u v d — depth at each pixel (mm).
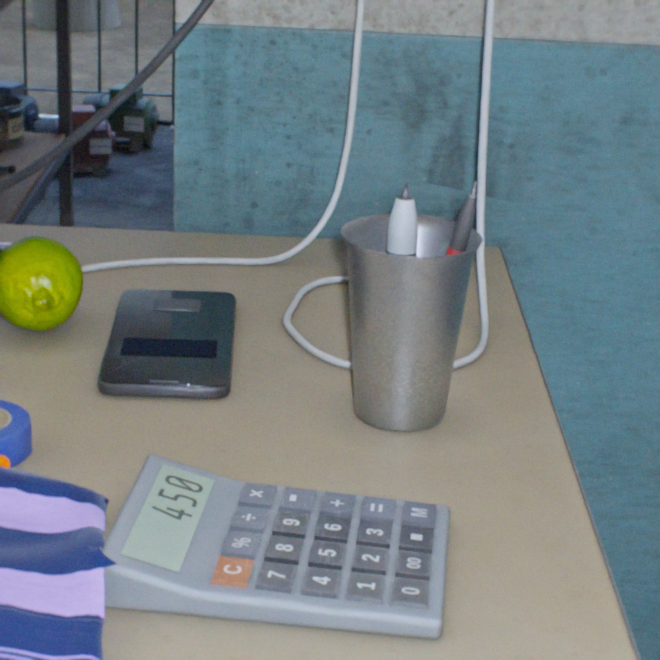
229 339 921
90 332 946
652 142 1155
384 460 797
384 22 1122
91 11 6843
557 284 1196
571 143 1155
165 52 1061
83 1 6806
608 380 1226
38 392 857
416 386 818
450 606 665
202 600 642
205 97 1142
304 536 690
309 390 878
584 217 1176
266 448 804
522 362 934
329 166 1161
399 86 1139
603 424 1240
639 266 1191
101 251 1094
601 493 1262
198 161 1160
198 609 644
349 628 640
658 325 1209
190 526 687
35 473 764
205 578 652
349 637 638
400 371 813
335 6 1118
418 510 719
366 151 1157
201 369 876
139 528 672
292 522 699
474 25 1123
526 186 1167
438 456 805
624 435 1243
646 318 1206
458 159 1160
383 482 773
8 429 768
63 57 3952
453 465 796
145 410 841
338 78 1137
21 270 912
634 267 1191
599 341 1214
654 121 1149
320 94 1141
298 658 622
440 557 684
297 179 1165
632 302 1202
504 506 755
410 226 803
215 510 707
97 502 698
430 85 1139
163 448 798
